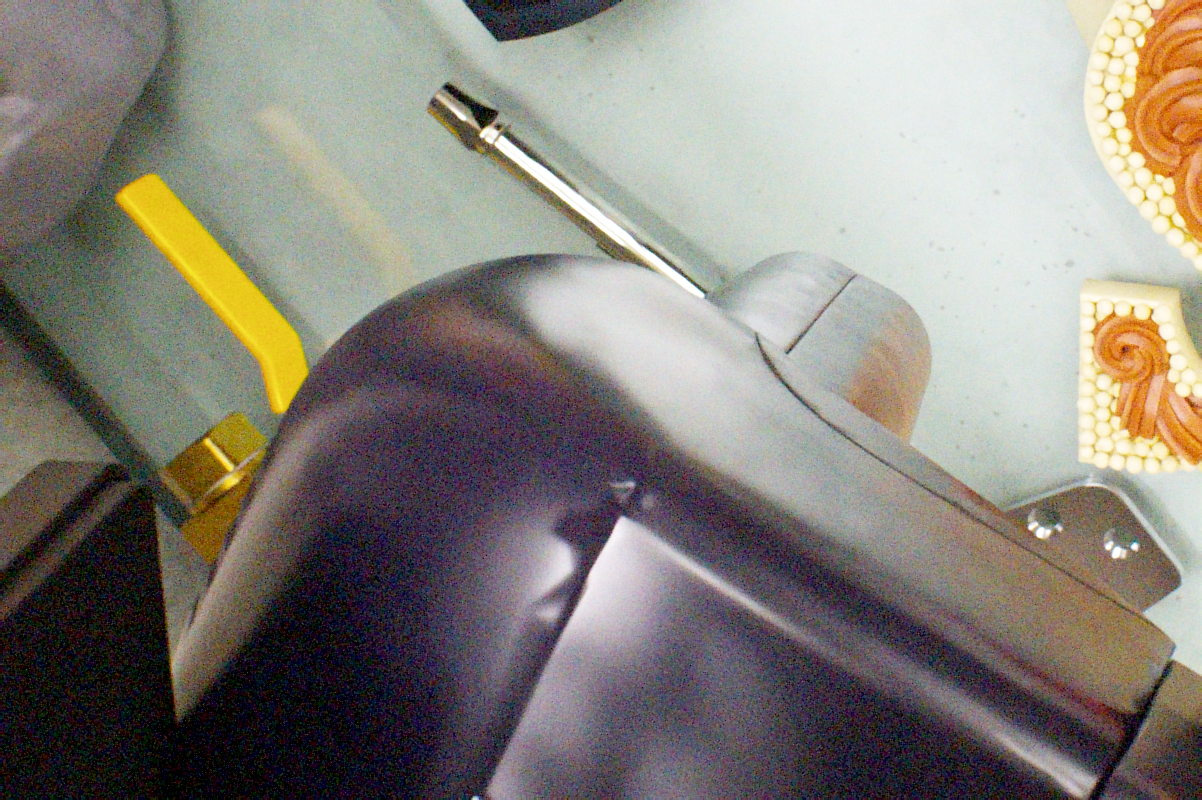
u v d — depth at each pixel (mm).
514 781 116
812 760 110
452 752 118
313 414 137
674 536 113
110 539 124
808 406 142
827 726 110
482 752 117
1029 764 106
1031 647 114
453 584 119
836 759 110
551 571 116
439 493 122
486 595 118
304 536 130
